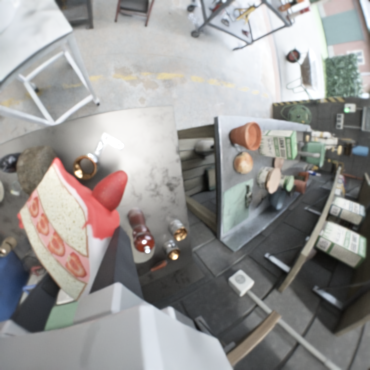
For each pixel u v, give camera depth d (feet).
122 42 2.470
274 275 1.467
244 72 4.697
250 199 2.301
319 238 1.122
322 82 11.422
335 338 0.452
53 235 0.214
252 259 1.835
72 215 0.232
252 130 1.556
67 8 1.152
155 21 2.556
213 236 2.478
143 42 2.716
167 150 1.232
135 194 1.202
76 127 0.805
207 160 4.086
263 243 2.062
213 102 4.445
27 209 0.234
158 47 2.958
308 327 0.712
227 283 1.541
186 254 1.791
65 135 0.778
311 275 1.242
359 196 2.149
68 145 0.811
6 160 0.464
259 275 1.533
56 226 0.221
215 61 3.936
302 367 0.390
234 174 1.928
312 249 1.348
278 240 2.029
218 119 1.527
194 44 3.375
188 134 2.396
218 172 1.846
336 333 0.469
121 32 2.326
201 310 1.251
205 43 3.516
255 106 5.578
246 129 1.354
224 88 4.479
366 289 0.462
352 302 0.558
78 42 1.932
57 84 2.115
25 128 2.010
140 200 1.243
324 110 3.924
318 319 0.724
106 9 1.805
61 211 0.231
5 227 0.619
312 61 5.029
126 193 1.157
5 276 0.475
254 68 4.902
